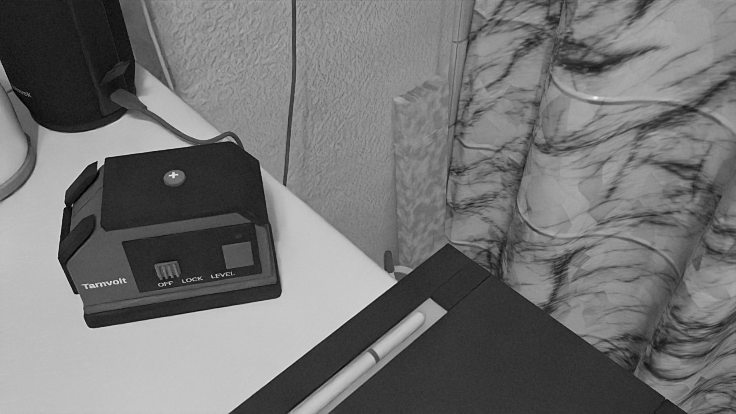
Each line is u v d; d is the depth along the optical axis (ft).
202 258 1.344
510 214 3.917
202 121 1.872
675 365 3.082
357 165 3.485
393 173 3.745
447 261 1.471
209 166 1.343
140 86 1.981
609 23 2.606
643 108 2.843
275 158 3.046
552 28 3.145
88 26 1.660
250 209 1.293
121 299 1.385
